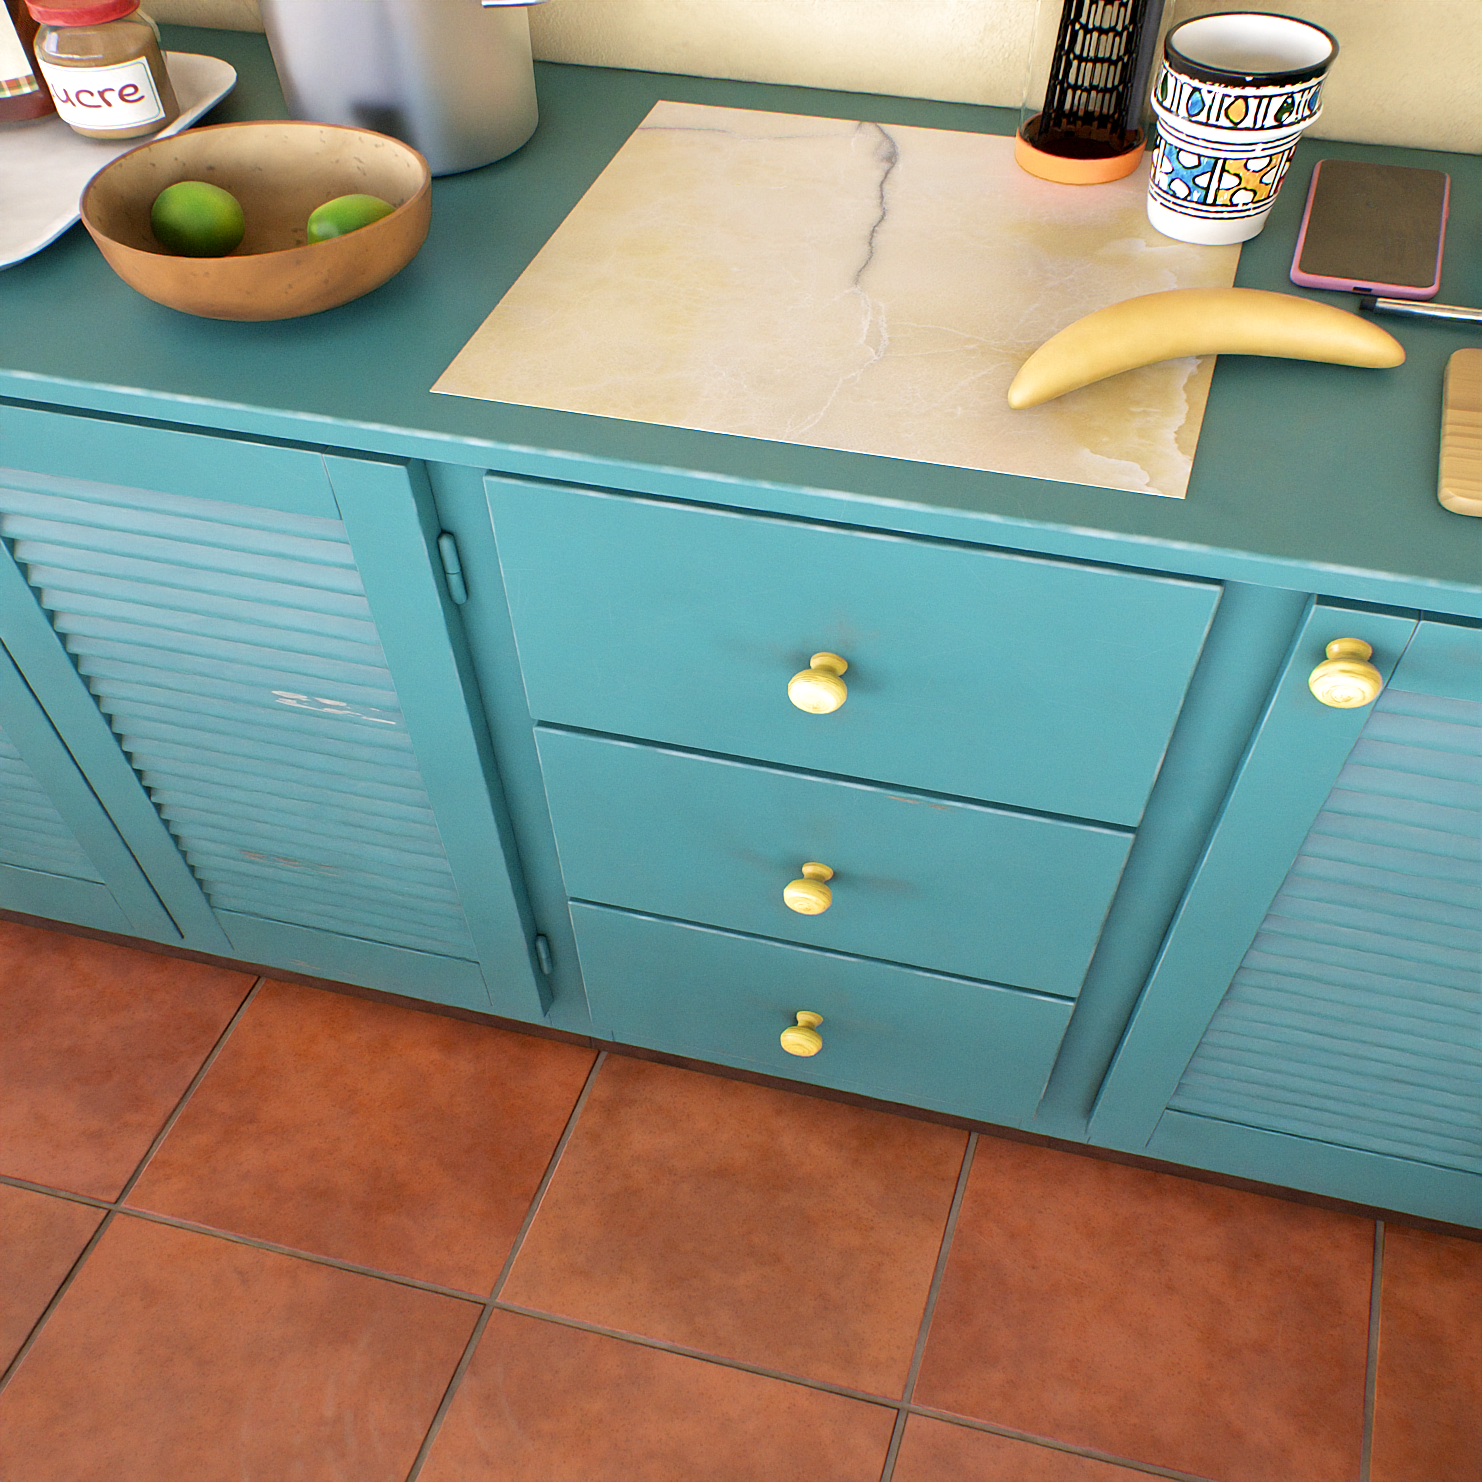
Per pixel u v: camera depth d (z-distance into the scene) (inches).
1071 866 39.37
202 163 36.28
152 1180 55.91
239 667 42.05
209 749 45.63
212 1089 58.35
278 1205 55.19
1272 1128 47.99
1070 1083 50.62
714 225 37.33
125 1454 49.57
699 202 38.08
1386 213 36.61
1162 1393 50.32
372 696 41.41
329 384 33.26
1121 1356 51.14
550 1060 58.95
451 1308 52.59
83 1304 52.88
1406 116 38.95
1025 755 36.22
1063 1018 45.74
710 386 32.90
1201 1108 48.29
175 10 45.37
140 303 35.51
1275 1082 45.78
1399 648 30.45
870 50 41.06
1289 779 34.43
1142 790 36.17
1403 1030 41.68
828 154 39.59
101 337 34.60
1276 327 32.13
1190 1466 48.80
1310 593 31.00
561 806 43.23
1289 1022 42.90
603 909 47.51
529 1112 57.49
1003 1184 55.28
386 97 37.13
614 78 42.76
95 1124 57.45
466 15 36.16
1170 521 29.78
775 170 39.08
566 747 40.79
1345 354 32.43
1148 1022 44.53
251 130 36.06
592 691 38.48
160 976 61.80
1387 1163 47.81
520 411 32.49
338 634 39.30
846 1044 50.71
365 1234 54.40
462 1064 58.90
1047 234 36.81
